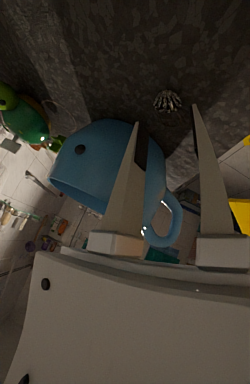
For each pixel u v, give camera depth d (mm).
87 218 1920
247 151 943
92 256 77
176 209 192
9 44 108
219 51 64
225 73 71
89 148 125
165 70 85
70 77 119
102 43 82
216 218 50
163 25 64
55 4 75
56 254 83
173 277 53
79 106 155
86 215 1927
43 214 1495
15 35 100
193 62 73
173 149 159
